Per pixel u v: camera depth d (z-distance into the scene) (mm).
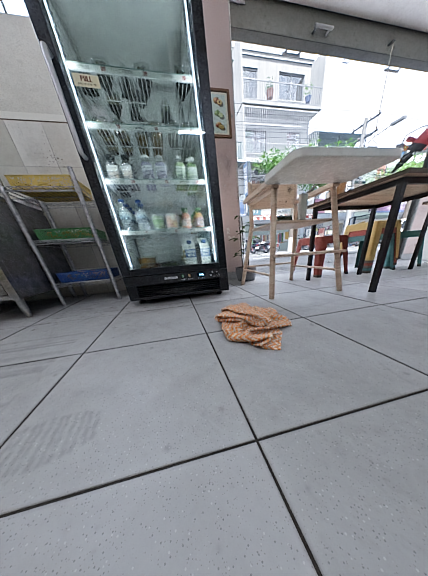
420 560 157
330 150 614
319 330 594
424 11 1393
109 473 239
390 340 504
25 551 179
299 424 286
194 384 390
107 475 237
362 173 800
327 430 273
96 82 683
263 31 1319
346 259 1580
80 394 386
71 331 747
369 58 1570
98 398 371
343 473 221
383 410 298
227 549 171
